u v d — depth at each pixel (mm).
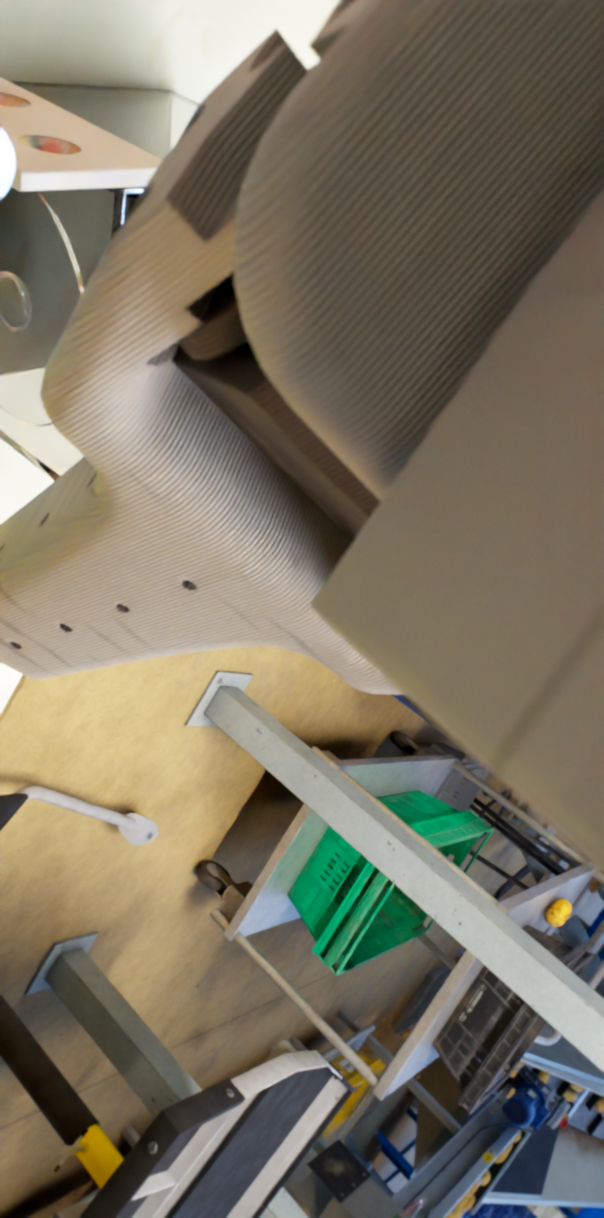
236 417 70
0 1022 1560
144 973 2826
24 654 104
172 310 57
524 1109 4894
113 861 2336
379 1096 2304
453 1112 5389
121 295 58
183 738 2260
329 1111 1913
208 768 2432
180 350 72
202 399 75
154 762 2224
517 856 5979
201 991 3244
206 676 2184
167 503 73
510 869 6038
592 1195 6116
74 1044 2737
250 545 76
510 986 1832
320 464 58
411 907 3051
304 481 71
